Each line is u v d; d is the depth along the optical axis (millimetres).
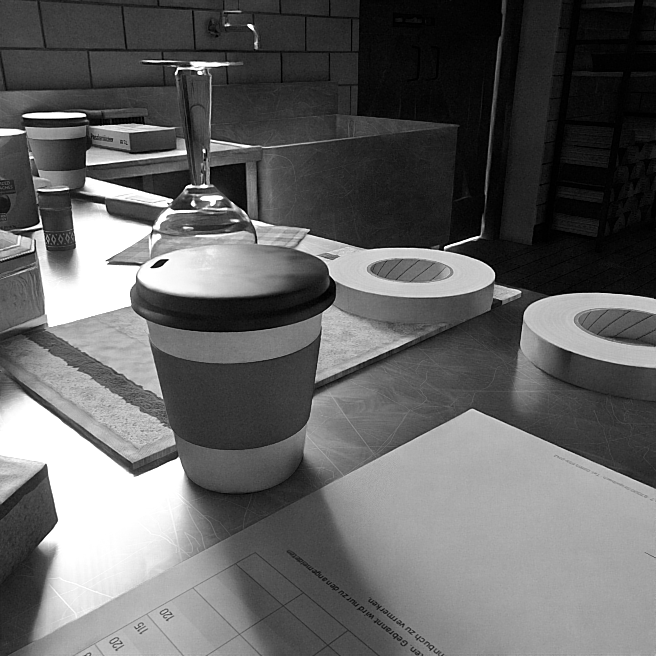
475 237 4381
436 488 321
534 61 3905
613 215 4114
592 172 4034
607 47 4214
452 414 387
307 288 282
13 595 258
